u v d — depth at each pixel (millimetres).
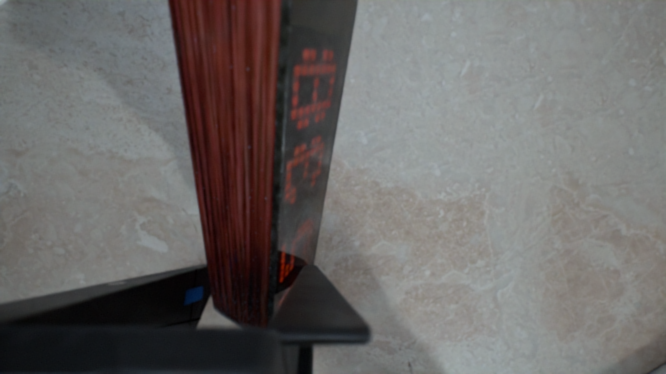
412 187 207
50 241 209
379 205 208
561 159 206
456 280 215
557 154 206
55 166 203
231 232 103
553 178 207
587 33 197
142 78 197
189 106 83
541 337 220
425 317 217
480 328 219
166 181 205
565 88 201
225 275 120
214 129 83
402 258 212
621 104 202
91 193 205
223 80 73
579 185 208
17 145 201
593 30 197
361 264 213
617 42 198
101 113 200
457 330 219
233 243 106
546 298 217
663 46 199
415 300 216
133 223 208
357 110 201
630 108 203
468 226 210
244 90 71
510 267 214
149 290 87
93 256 210
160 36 195
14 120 199
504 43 197
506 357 222
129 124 201
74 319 61
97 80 197
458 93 201
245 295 120
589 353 222
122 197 206
